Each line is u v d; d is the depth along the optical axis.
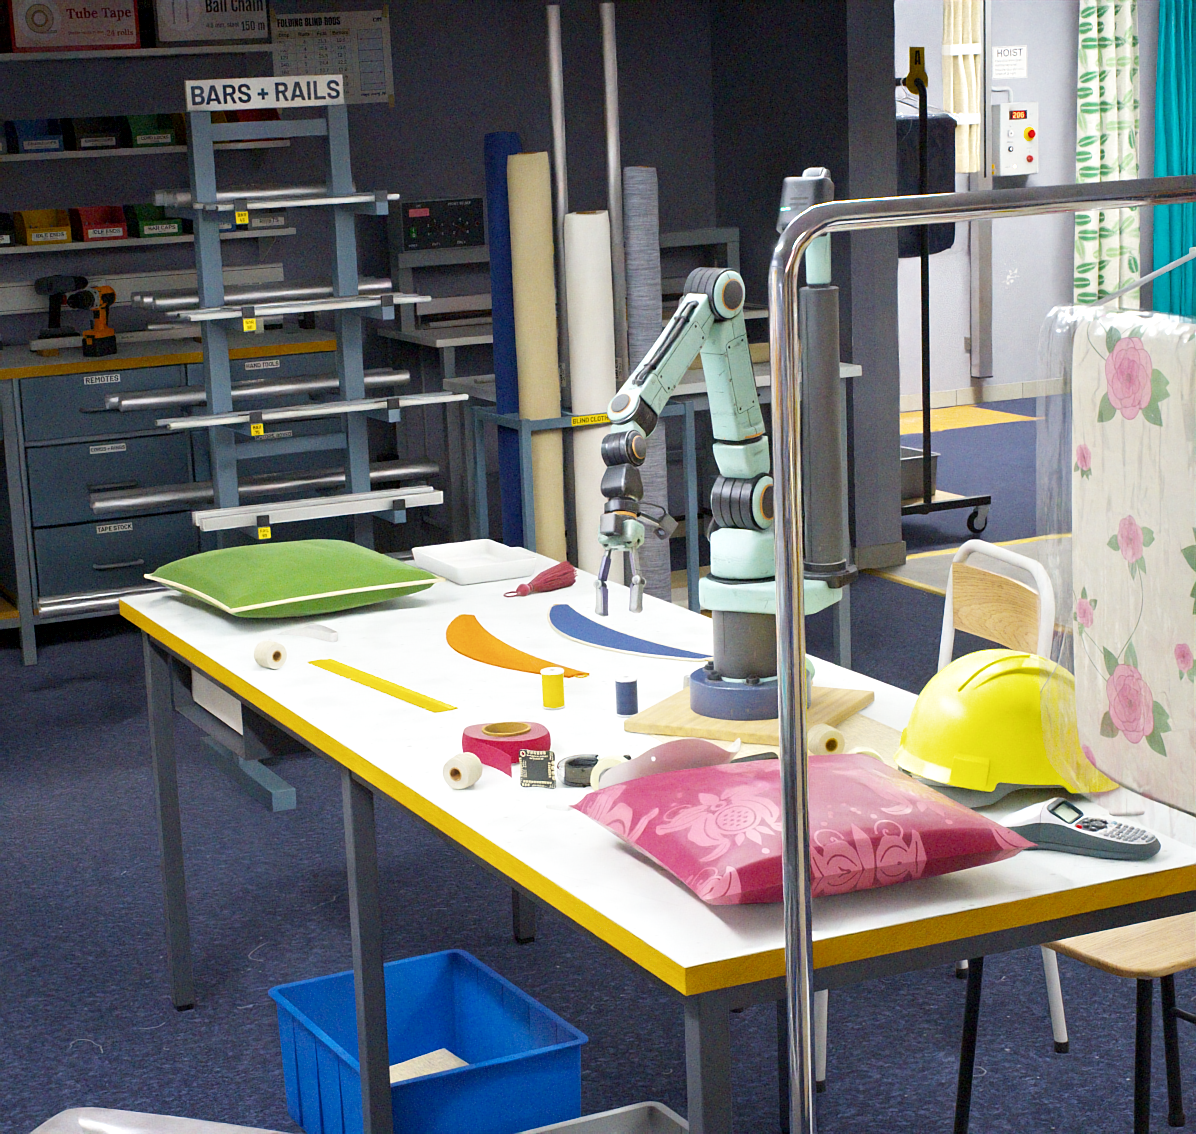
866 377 8.339
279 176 8.365
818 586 3.390
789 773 2.206
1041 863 2.820
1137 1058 3.402
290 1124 4.156
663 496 6.322
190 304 6.014
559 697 3.601
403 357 8.657
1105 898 2.755
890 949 2.649
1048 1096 4.126
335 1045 3.895
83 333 7.608
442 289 8.672
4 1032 4.633
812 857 2.656
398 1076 4.120
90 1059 4.482
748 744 3.367
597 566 6.273
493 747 3.291
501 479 6.341
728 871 2.626
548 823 3.059
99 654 7.728
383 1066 3.671
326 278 6.330
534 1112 3.860
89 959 5.000
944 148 8.766
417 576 4.328
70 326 8.027
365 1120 3.699
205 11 7.916
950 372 12.297
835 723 3.433
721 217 9.015
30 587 7.584
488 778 3.268
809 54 8.313
